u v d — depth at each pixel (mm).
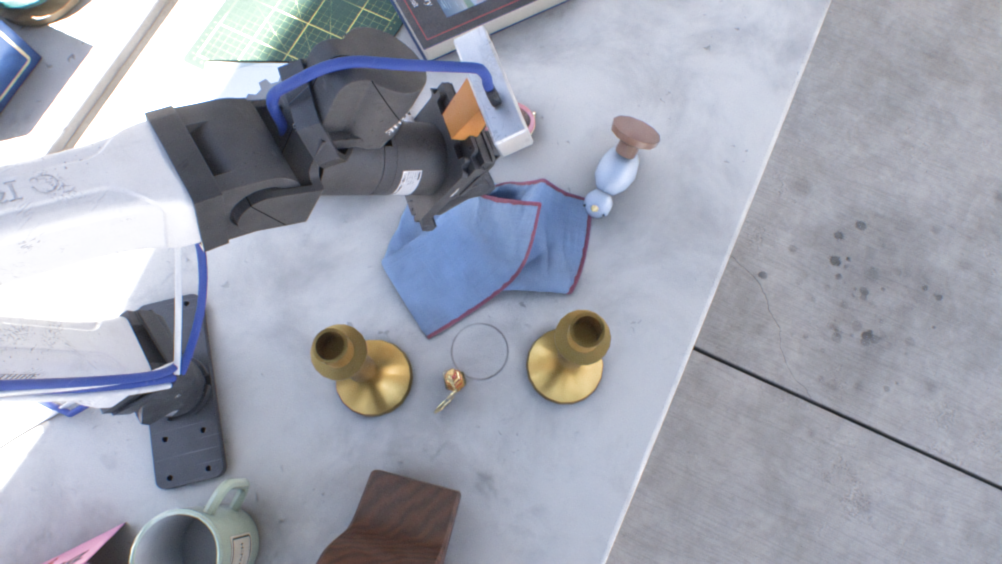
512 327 719
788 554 1349
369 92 398
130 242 383
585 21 823
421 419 693
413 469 679
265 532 663
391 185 487
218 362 708
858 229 1539
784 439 1411
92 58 808
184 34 818
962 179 1574
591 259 740
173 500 670
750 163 772
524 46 814
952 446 1407
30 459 681
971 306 1490
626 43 815
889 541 1356
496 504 670
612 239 747
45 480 675
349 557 515
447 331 718
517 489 674
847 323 1479
